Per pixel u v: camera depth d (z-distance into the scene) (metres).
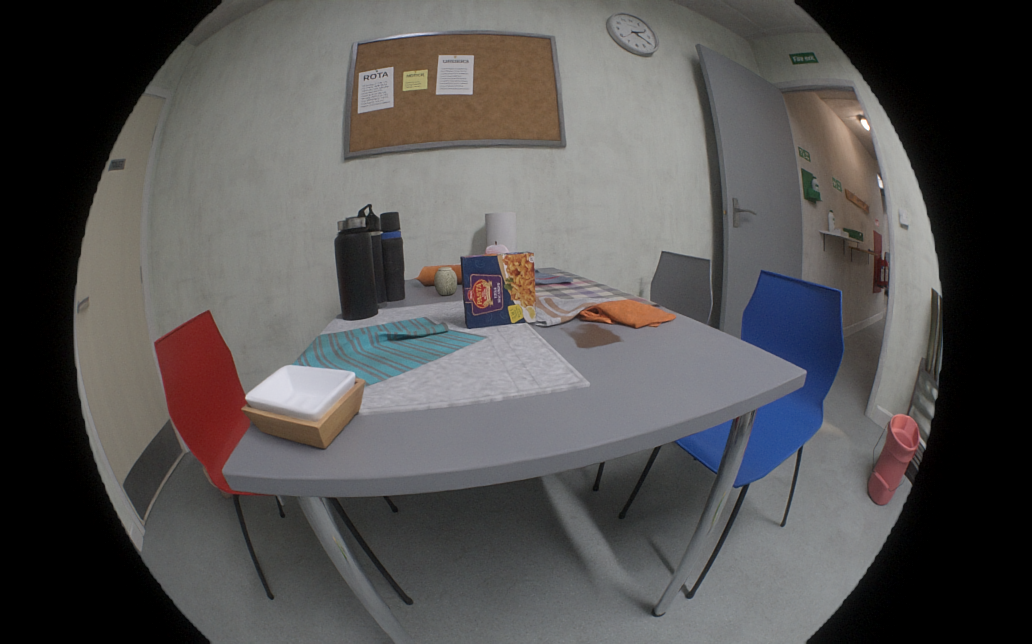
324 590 0.718
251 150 1.087
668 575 0.765
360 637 0.574
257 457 0.278
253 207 1.167
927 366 0.448
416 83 1.177
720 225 1.662
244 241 1.194
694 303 1.242
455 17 1.114
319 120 1.140
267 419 0.298
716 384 0.398
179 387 0.531
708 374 0.428
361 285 0.772
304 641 0.487
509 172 1.382
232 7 0.501
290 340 1.355
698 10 1.226
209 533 0.761
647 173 1.503
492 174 1.371
